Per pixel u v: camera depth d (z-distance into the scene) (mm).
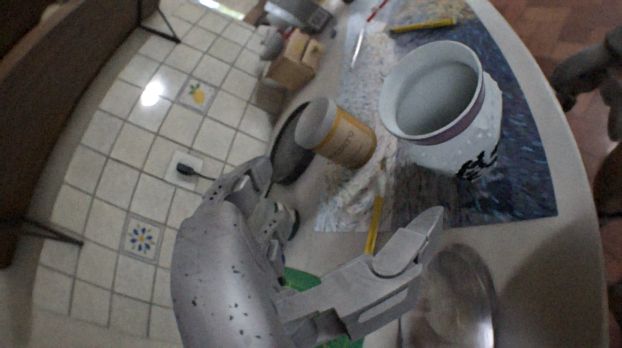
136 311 325
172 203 443
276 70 534
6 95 117
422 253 78
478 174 122
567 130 77
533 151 98
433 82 140
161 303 369
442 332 89
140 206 394
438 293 100
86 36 234
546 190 85
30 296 179
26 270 188
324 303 67
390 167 223
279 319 61
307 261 284
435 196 167
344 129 224
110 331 275
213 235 76
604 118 329
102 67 358
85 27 218
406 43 261
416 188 187
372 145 247
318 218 299
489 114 81
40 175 244
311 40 511
